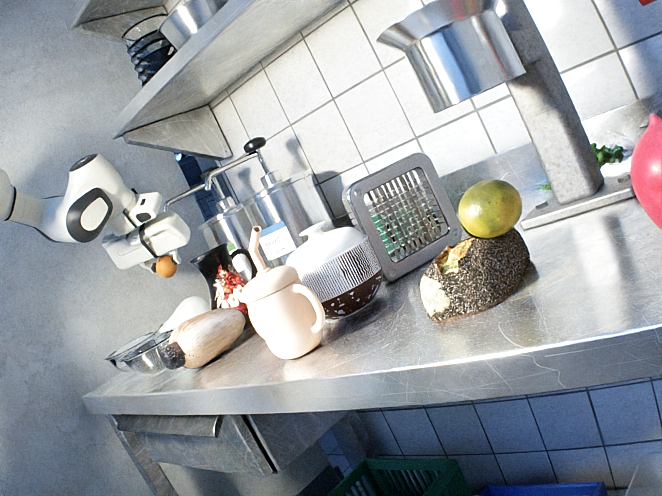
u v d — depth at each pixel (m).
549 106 0.690
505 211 0.556
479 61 0.552
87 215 1.101
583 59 0.901
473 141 1.108
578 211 0.707
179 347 0.881
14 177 1.290
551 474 1.293
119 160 1.499
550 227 0.721
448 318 0.569
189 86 1.255
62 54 1.432
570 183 0.713
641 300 0.394
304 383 0.616
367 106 1.230
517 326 0.475
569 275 0.524
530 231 0.752
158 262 1.307
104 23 1.362
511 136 1.051
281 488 1.604
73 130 1.422
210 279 1.050
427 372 0.498
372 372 0.543
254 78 1.402
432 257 0.879
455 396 0.488
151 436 1.046
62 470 1.214
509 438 1.337
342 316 0.788
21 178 1.302
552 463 1.279
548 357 0.413
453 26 0.548
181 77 1.152
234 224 1.359
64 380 1.277
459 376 0.476
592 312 0.423
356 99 1.241
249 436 0.817
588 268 0.515
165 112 1.377
